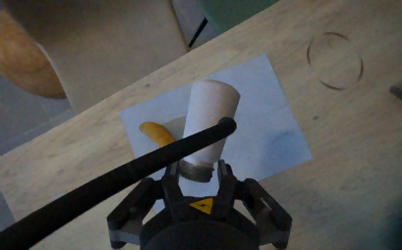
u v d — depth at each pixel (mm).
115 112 416
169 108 416
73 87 698
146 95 419
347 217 396
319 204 398
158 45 718
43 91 1038
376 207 398
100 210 397
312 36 432
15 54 915
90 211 397
